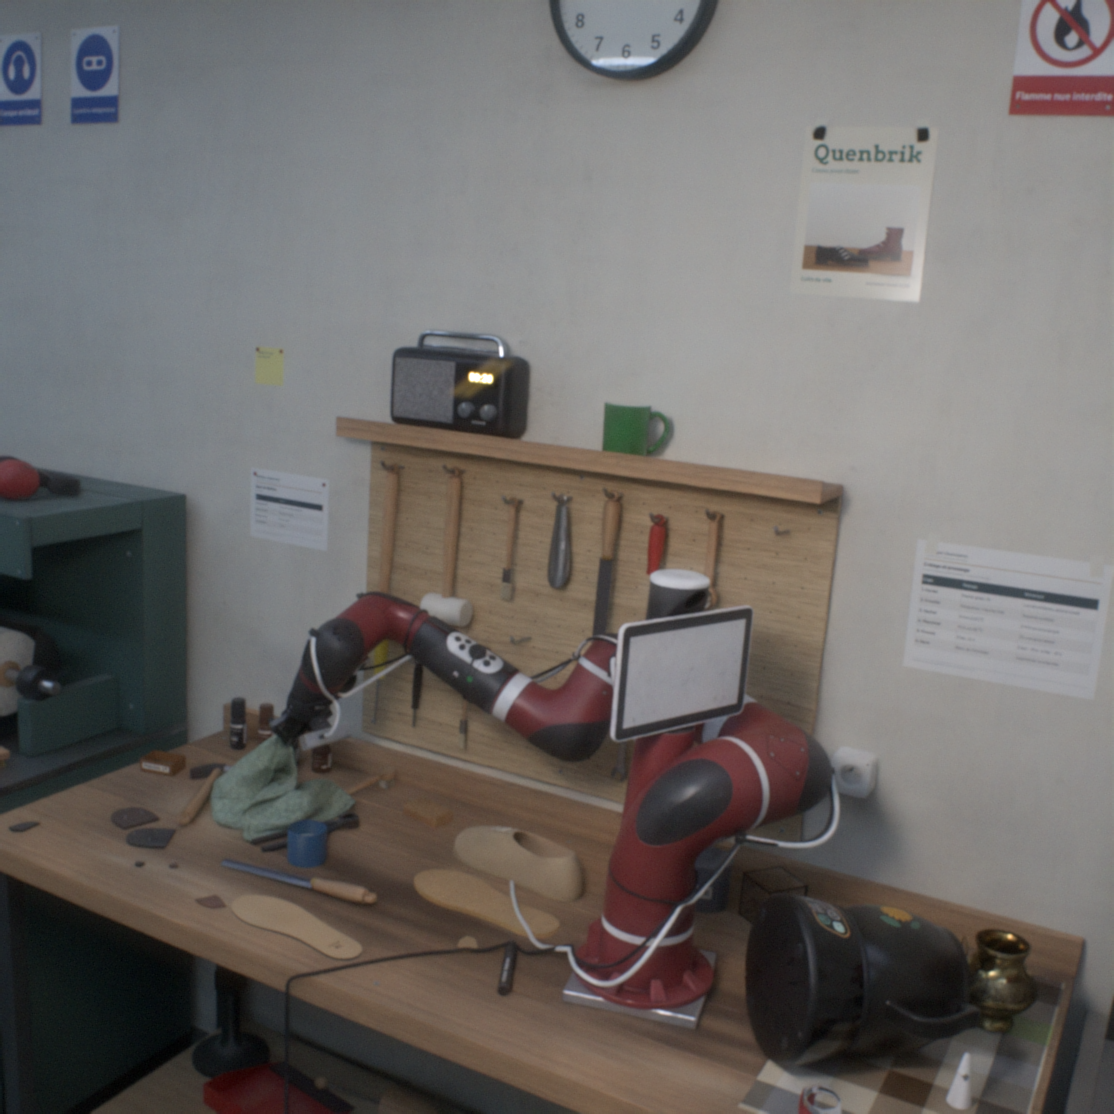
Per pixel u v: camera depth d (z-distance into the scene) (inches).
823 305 77.49
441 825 91.91
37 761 98.02
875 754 80.80
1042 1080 64.95
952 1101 62.18
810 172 76.35
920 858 80.48
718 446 82.48
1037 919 77.39
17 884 87.49
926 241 73.81
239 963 73.27
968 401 74.23
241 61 96.12
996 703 76.44
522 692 82.24
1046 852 76.44
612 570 87.09
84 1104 105.51
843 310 76.94
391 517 93.51
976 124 71.29
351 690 85.70
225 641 107.32
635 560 86.09
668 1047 66.18
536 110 84.68
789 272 78.18
